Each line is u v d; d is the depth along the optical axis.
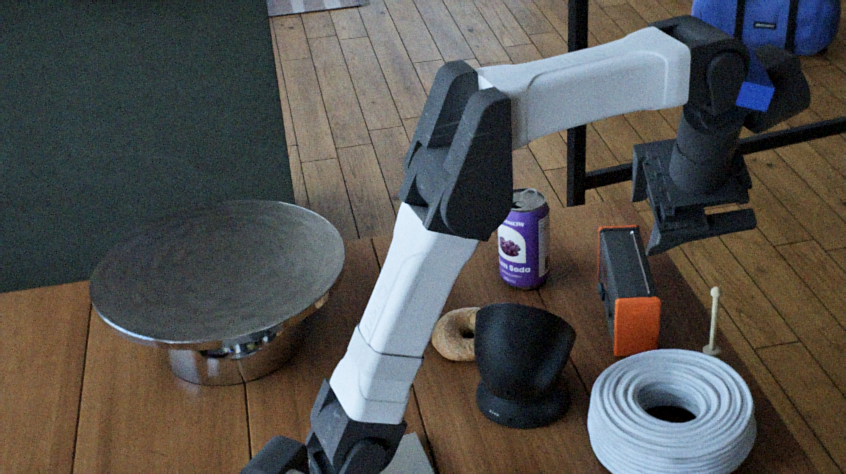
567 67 0.932
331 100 3.697
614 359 1.305
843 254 2.776
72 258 2.633
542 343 1.166
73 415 1.271
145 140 2.517
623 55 0.948
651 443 1.107
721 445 1.102
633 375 1.191
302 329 1.367
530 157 3.289
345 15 4.351
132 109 2.473
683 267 2.764
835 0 3.676
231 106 2.517
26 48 2.356
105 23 2.362
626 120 3.460
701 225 1.103
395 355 0.985
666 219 1.100
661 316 1.371
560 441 1.193
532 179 3.177
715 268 2.753
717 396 1.156
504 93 0.897
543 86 0.913
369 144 3.414
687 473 1.103
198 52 2.436
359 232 2.984
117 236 2.627
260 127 2.557
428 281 0.960
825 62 3.746
